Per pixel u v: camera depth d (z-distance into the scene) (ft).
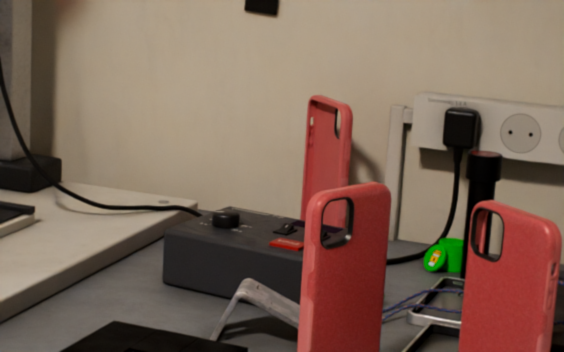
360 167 4.455
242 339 3.336
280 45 4.473
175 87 4.653
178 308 3.556
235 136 4.605
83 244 3.887
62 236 3.962
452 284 3.904
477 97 4.229
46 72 4.837
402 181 4.409
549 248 2.666
